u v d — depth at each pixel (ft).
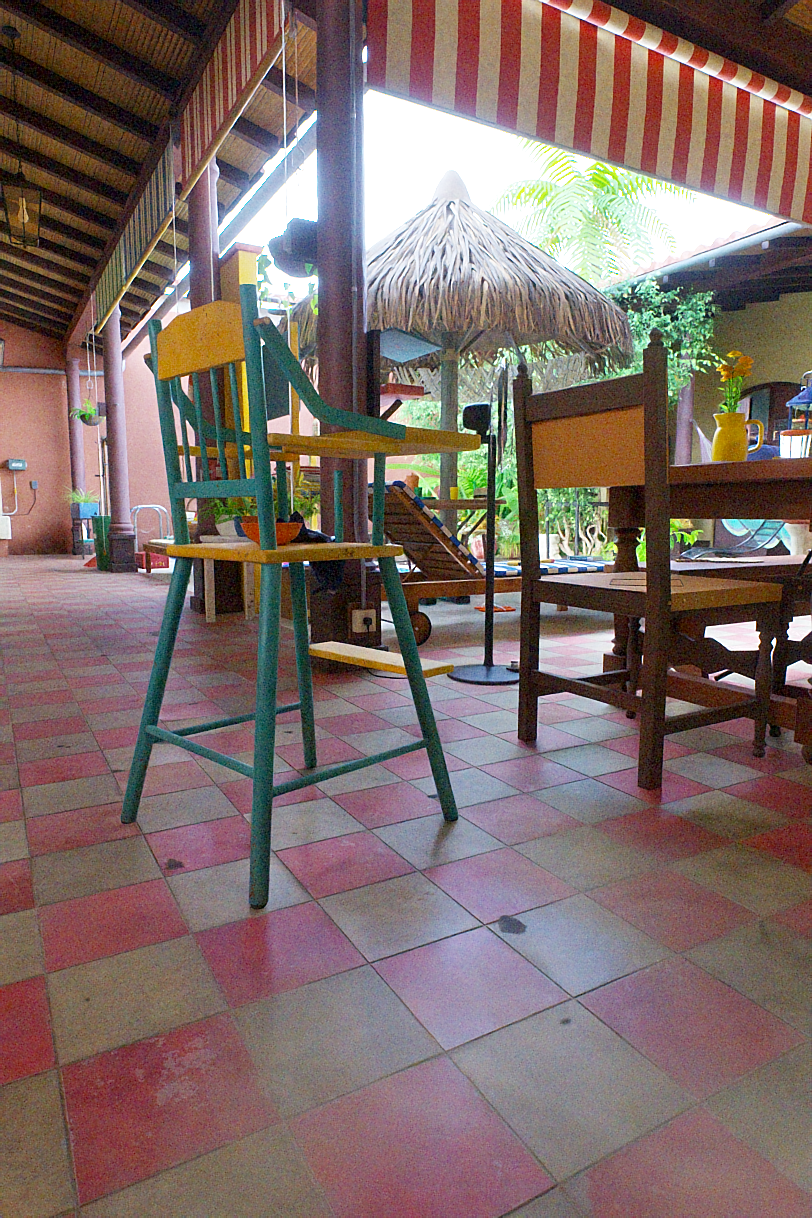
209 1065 2.803
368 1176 2.334
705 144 12.597
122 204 20.053
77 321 30.533
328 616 9.660
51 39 14.487
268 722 4.005
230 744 6.682
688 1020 3.052
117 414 25.335
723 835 4.811
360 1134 2.491
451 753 6.437
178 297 26.446
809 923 3.775
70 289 28.629
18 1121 2.544
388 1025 3.022
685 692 7.218
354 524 9.592
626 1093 2.669
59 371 35.801
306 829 4.890
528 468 6.415
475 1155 2.410
